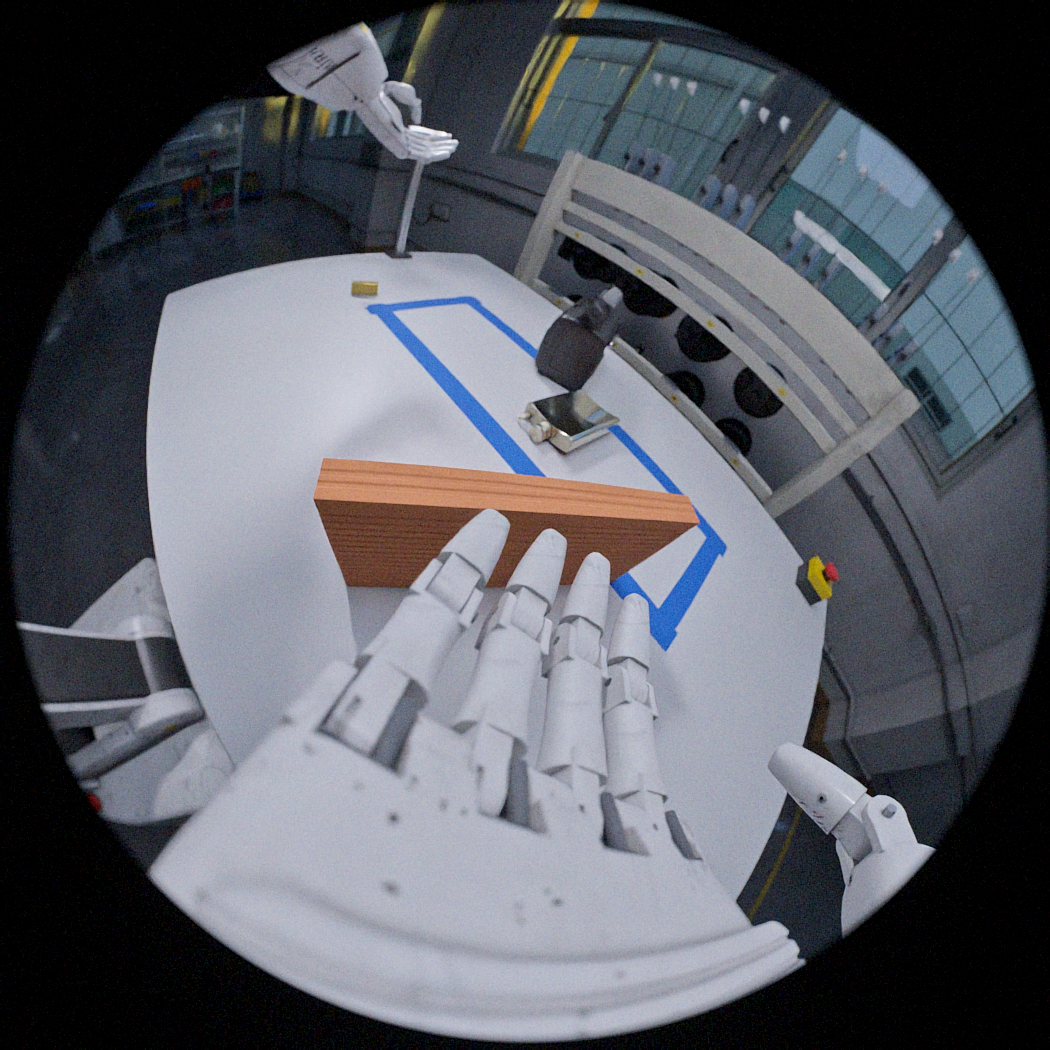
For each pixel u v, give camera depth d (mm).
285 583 226
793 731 332
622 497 224
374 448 329
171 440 226
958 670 588
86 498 523
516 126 1102
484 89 926
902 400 407
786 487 760
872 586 992
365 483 156
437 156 254
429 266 661
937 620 724
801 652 426
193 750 284
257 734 158
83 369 626
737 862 202
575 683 68
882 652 995
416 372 418
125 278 1004
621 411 562
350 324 430
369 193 1729
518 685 57
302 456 290
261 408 295
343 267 536
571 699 64
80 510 493
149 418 219
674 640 343
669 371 1376
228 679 167
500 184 1357
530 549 98
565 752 51
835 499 1038
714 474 585
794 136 416
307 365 354
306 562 243
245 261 1629
